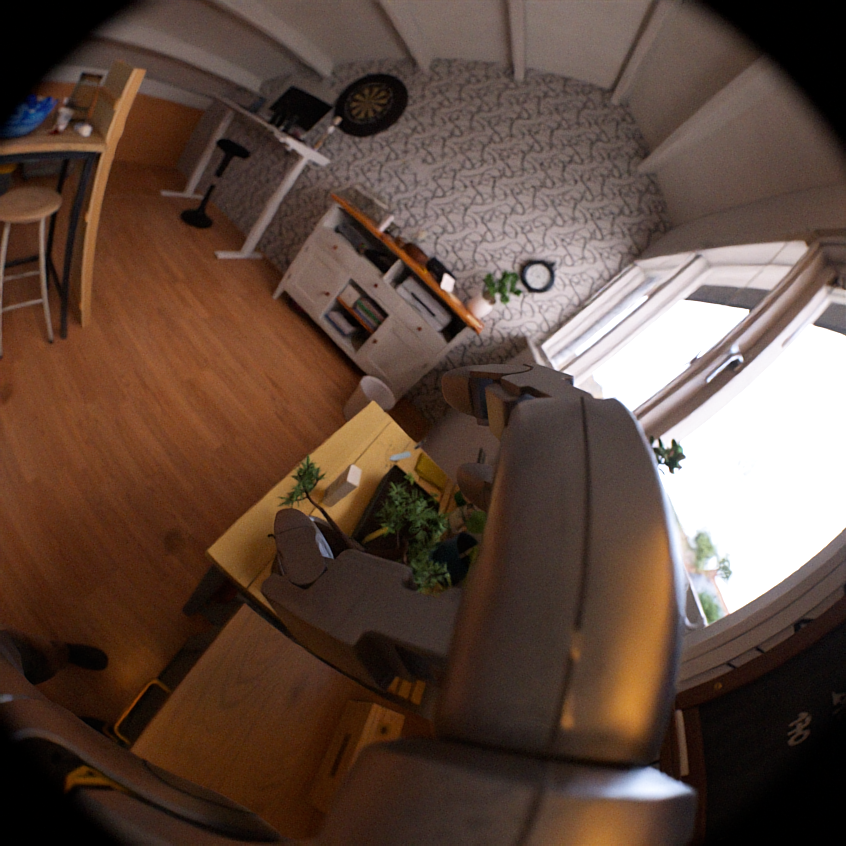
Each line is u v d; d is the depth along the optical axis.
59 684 0.277
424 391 2.684
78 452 0.719
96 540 0.644
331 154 1.963
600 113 1.280
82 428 0.766
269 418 1.551
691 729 0.125
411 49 1.159
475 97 1.490
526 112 1.458
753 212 0.617
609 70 0.926
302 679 0.278
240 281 2.029
